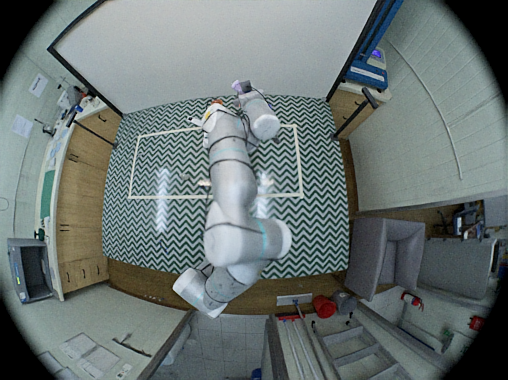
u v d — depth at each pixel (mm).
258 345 1355
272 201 933
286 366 662
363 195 1486
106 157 1670
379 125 1134
